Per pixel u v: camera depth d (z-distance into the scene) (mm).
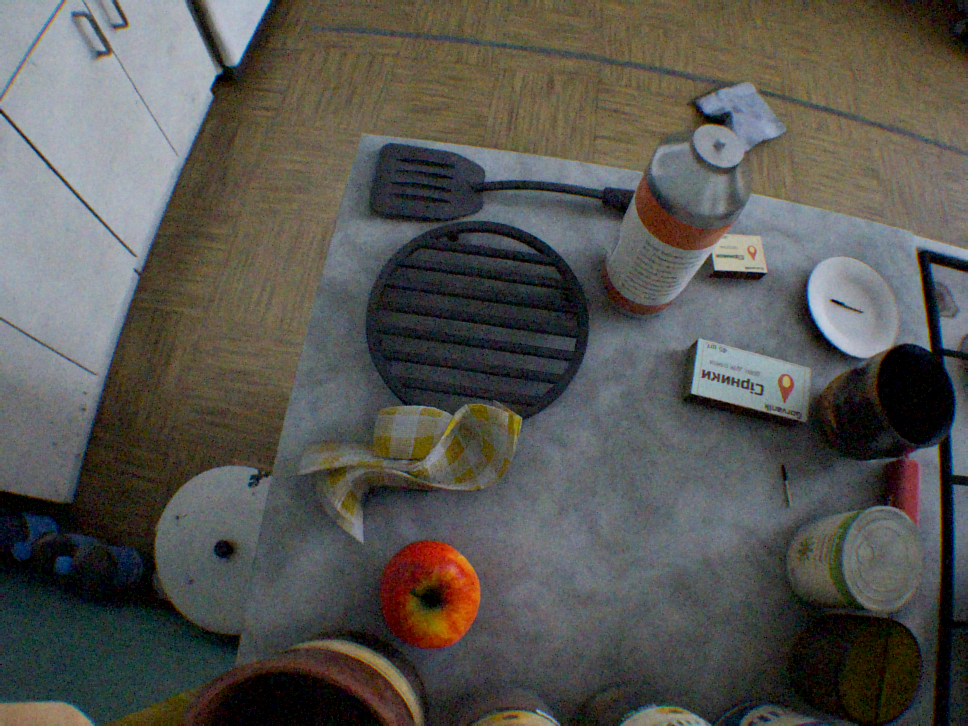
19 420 978
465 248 501
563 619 424
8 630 628
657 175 355
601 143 1601
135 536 1219
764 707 375
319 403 472
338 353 486
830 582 377
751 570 438
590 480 459
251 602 419
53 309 1048
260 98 1625
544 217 534
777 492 459
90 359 1197
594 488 457
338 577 428
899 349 404
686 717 301
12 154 857
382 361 466
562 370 487
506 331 497
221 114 1604
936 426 393
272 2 1721
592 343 496
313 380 478
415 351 489
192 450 1290
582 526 447
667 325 503
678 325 504
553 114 1628
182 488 998
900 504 430
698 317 507
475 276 496
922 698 400
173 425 1307
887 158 1648
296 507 444
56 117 948
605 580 434
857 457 438
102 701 508
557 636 420
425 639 364
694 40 1763
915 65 1817
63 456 1127
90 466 1265
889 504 443
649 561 439
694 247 383
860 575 361
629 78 1689
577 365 470
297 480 451
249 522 971
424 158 542
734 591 432
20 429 983
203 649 867
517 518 448
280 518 441
